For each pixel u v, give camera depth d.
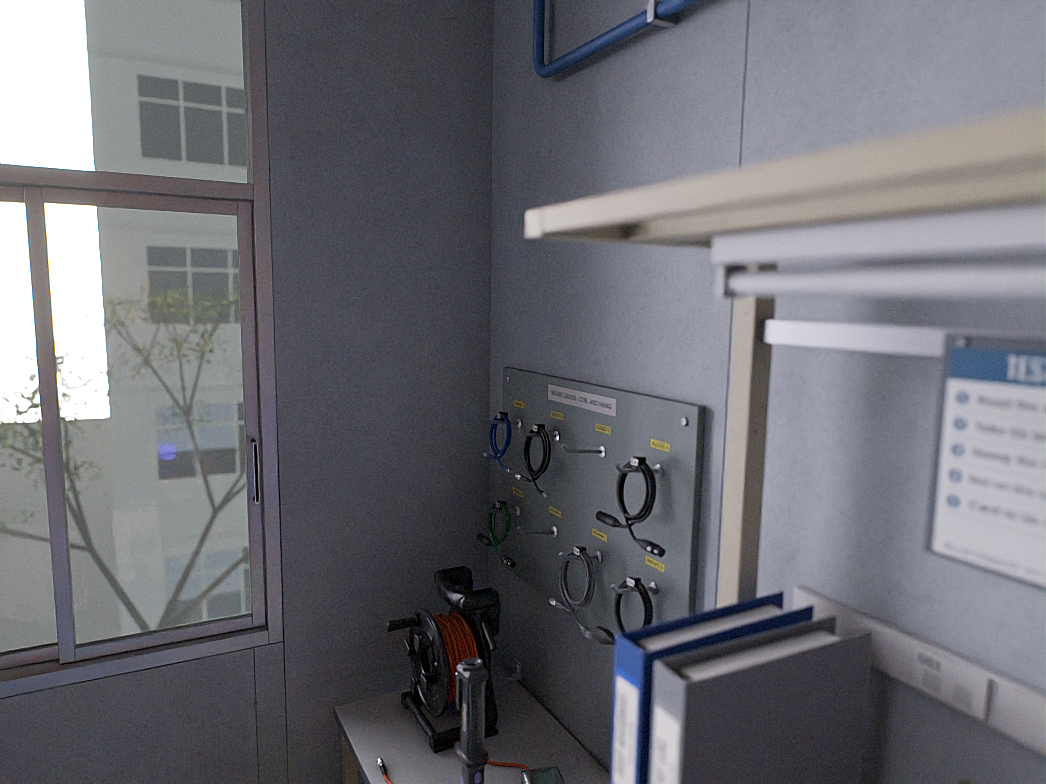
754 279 0.681
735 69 1.102
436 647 1.573
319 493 1.753
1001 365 0.678
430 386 1.853
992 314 0.789
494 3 1.796
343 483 1.778
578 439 1.518
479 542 1.980
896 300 0.888
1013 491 0.674
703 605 1.226
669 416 1.252
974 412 0.702
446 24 1.752
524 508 1.750
